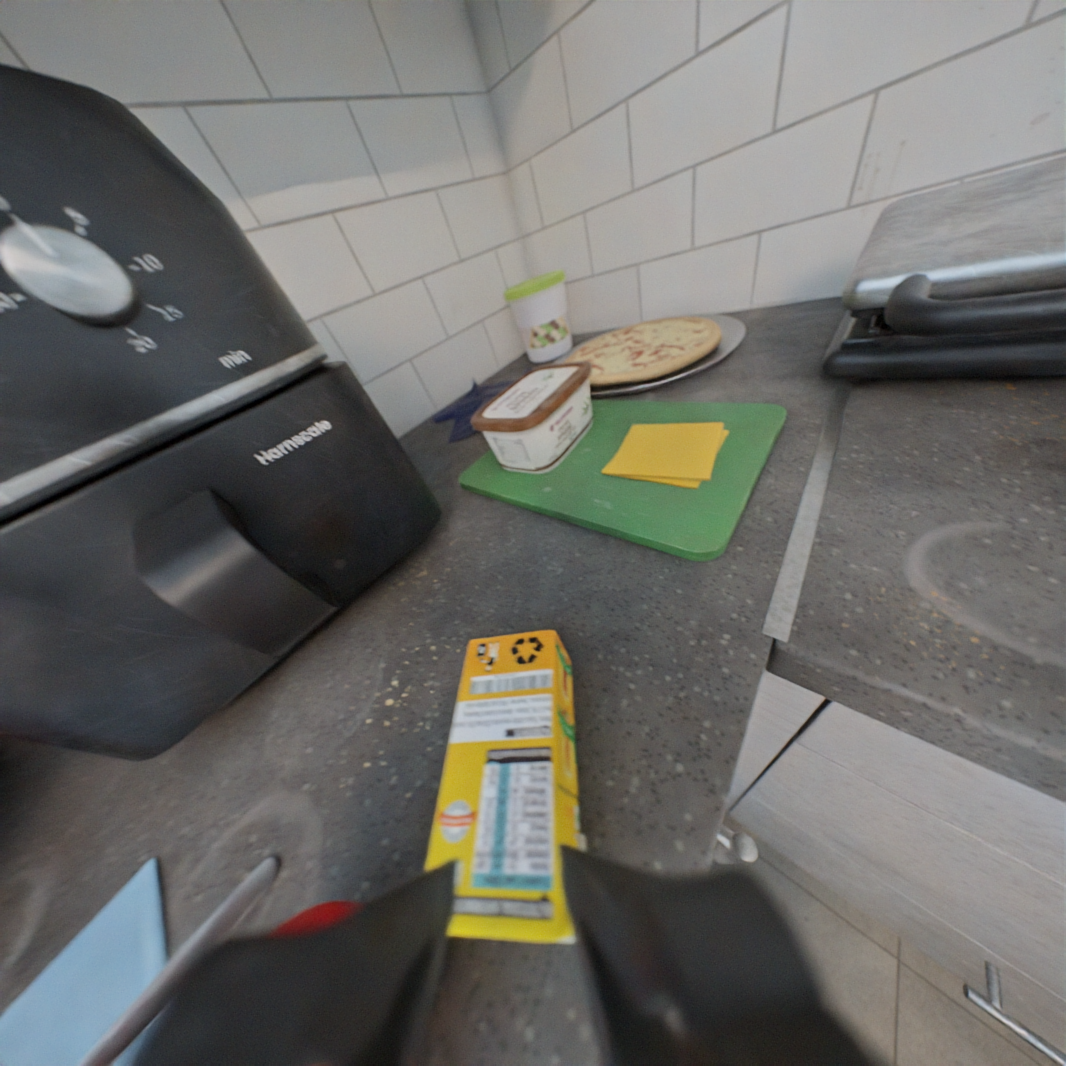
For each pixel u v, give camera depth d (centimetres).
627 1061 5.9
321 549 23.2
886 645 15.7
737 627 18.3
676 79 43.7
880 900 43.4
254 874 16.3
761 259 50.5
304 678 24.8
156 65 32.0
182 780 21.6
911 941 47.9
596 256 63.7
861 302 26.3
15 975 16.4
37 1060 13.7
